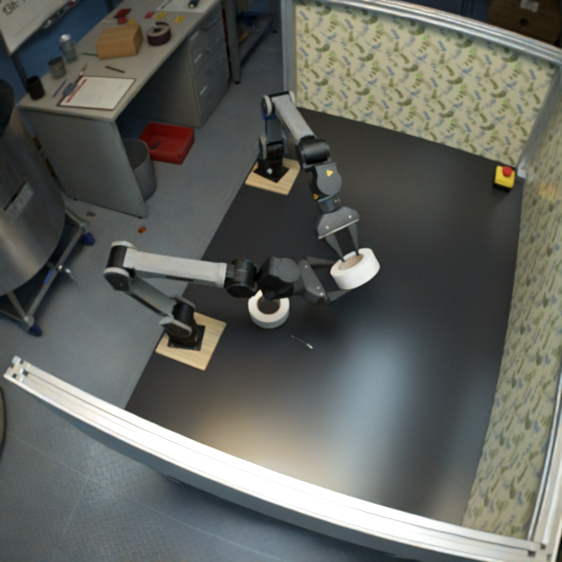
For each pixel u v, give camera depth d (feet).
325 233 3.940
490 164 5.809
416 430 4.213
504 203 5.488
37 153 6.206
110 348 7.347
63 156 7.714
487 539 2.082
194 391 4.468
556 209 3.993
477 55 4.727
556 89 4.513
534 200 4.900
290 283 3.542
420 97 5.532
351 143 6.003
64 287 7.924
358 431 4.236
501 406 3.999
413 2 12.454
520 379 3.729
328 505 2.261
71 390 2.560
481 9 12.420
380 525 2.169
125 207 8.428
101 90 6.756
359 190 5.612
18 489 6.162
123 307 7.705
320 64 5.668
